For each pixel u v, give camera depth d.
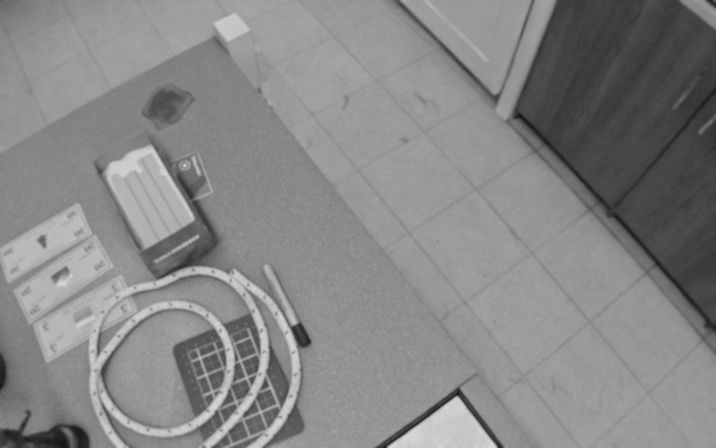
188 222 0.762
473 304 1.776
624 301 1.779
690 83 1.291
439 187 1.957
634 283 1.809
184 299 0.775
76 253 0.802
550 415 1.623
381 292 0.781
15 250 0.804
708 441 1.576
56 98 2.137
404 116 2.088
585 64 1.584
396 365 0.738
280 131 0.896
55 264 0.794
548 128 1.914
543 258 1.844
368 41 2.253
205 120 0.906
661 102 1.409
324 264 0.799
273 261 0.800
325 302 0.775
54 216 0.830
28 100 2.136
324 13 2.325
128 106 0.921
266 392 0.718
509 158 2.013
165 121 0.905
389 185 1.959
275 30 2.281
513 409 1.633
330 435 0.698
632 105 1.509
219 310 0.768
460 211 1.918
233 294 0.779
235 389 0.719
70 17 2.344
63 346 0.741
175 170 0.864
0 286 0.779
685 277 1.680
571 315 1.759
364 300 0.776
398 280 0.789
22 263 0.794
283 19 2.309
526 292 1.793
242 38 0.961
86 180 0.858
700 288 1.640
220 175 0.861
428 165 1.996
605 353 1.704
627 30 1.375
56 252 0.803
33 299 0.770
